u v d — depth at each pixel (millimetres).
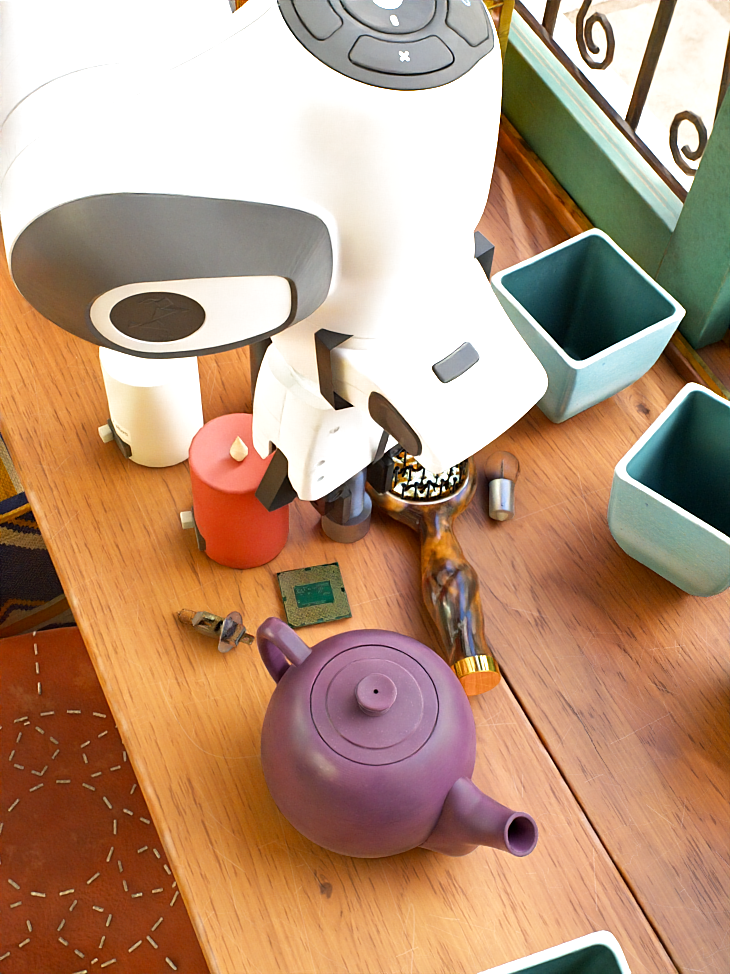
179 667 676
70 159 386
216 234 390
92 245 386
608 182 838
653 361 761
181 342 429
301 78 366
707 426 710
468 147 395
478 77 380
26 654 1070
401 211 405
